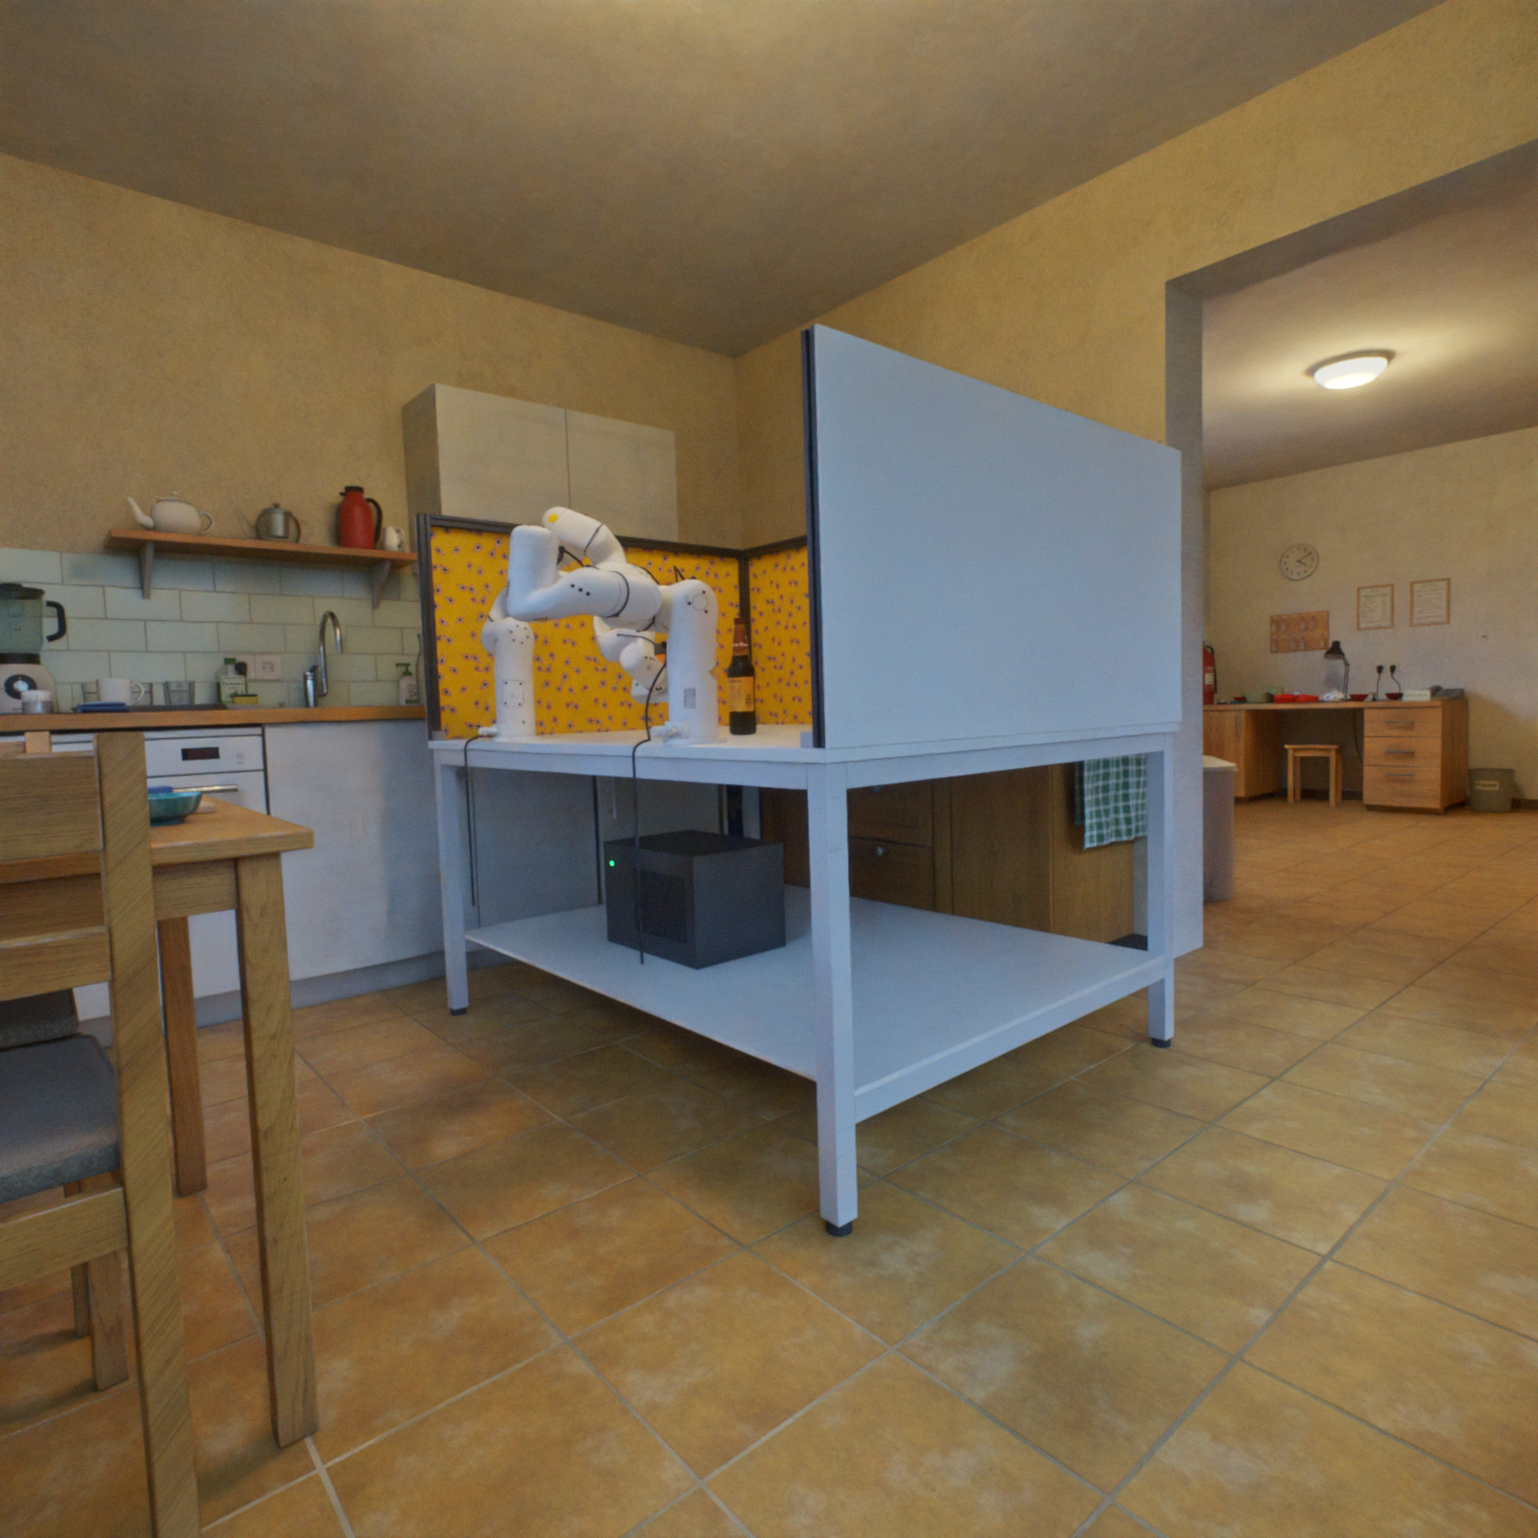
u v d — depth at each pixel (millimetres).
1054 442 1802
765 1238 1493
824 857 1447
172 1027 1663
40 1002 1336
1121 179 2904
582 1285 1384
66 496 2788
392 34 2251
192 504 2999
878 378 1460
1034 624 1774
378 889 2839
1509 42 2166
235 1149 1861
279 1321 1084
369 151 2712
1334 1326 1244
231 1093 2142
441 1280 1408
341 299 3272
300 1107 2053
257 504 3120
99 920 971
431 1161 1785
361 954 2812
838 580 1414
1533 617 6113
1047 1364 1190
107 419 2847
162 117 2531
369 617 3361
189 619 2999
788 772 1496
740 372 4393
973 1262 1411
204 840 995
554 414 3462
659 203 3040
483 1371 1210
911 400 1515
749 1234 1504
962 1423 1098
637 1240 1497
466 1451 1079
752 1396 1151
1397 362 4755
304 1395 1104
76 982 812
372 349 3345
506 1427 1114
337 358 3270
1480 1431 1062
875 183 2963
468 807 2273
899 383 1494
